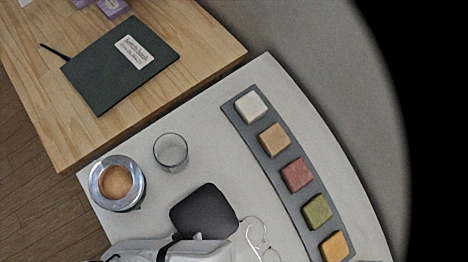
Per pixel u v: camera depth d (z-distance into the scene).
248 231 0.507
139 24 0.749
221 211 0.492
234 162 0.539
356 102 0.325
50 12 0.918
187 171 0.581
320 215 0.412
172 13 0.728
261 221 0.495
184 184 0.580
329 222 0.420
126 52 0.752
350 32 0.248
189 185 0.575
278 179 0.484
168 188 0.593
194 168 0.575
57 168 0.804
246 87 0.544
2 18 1.015
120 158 0.540
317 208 0.417
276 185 0.485
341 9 0.237
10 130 1.896
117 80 0.751
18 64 0.931
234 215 0.482
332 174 0.435
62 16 0.893
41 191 1.724
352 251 0.384
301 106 0.481
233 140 0.546
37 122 0.857
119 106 0.756
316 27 0.325
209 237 0.494
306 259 0.440
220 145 0.557
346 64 0.302
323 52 0.348
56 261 1.612
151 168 0.615
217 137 0.562
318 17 0.303
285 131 0.487
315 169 0.455
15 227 1.758
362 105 0.311
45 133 0.839
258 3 0.449
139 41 0.741
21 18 0.971
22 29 0.957
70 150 0.796
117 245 0.502
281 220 0.478
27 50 0.926
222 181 0.546
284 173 0.459
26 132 1.840
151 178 0.612
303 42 0.391
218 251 0.352
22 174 1.799
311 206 0.423
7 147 1.883
